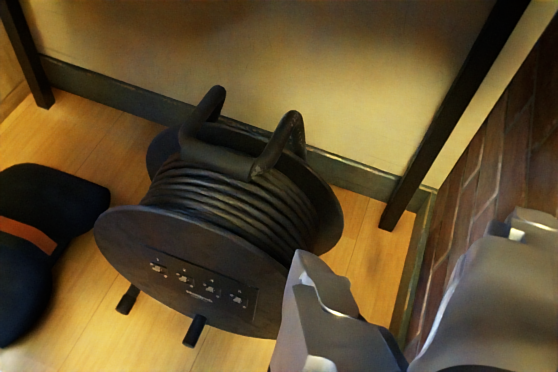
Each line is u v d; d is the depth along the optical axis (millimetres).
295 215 667
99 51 1020
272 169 669
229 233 564
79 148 1063
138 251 685
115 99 1105
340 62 828
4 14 910
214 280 662
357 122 920
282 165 670
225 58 913
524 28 676
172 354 837
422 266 880
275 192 656
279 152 568
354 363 108
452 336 88
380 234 1012
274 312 682
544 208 465
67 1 941
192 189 640
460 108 717
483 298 94
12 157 1034
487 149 737
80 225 894
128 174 1037
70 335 839
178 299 780
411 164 848
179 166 684
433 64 769
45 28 1024
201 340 855
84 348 829
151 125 1118
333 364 106
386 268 969
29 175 924
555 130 505
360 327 125
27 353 816
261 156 554
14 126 1080
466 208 736
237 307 709
